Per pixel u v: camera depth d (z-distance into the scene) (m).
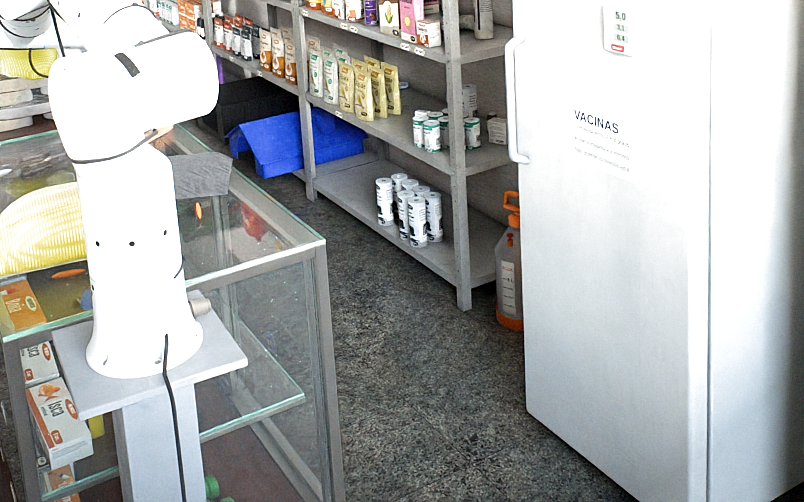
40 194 1.626
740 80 1.871
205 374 1.215
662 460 2.038
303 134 4.062
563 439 2.348
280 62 4.240
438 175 3.887
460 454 2.413
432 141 3.174
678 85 1.835
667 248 1.928
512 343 2.900
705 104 1.829
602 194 2.079
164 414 1.264
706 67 1.815
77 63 1.162
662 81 1.870
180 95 1.213
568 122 2.145
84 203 1.205
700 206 1.863
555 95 2.172
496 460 2.382
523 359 2.812
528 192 2.320
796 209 2.022
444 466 2.373
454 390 2.683
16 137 2.336
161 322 1.230
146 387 1.189
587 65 2.059
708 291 1.927
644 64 1.907
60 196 1.604
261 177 4.412
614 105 2.003
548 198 2.253
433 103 3.729
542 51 2.189
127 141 1.175
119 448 1.314
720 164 1.876
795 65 1.952
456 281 3.115
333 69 3.784
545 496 2.246
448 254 3.300
